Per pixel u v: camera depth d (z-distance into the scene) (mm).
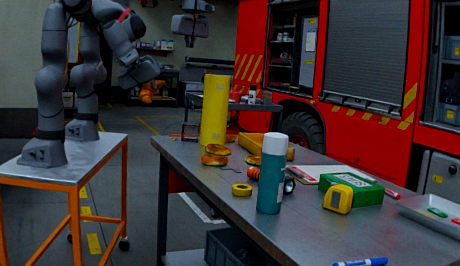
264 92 3090
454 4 2988
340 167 1530
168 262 1851
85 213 2860
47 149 1464
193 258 1918
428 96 3244
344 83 4239
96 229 2616
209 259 1837
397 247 825
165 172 1843
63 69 1500
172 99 9526
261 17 5923
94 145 1912
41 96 1406
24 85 4923
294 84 5286
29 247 2201
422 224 961
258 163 1475
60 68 1489
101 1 1707
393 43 3530
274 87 5985
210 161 1426
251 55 6233
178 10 9788
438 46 3202
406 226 952
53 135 1472
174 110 9119
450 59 3122
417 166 3603
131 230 2675
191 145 1745
